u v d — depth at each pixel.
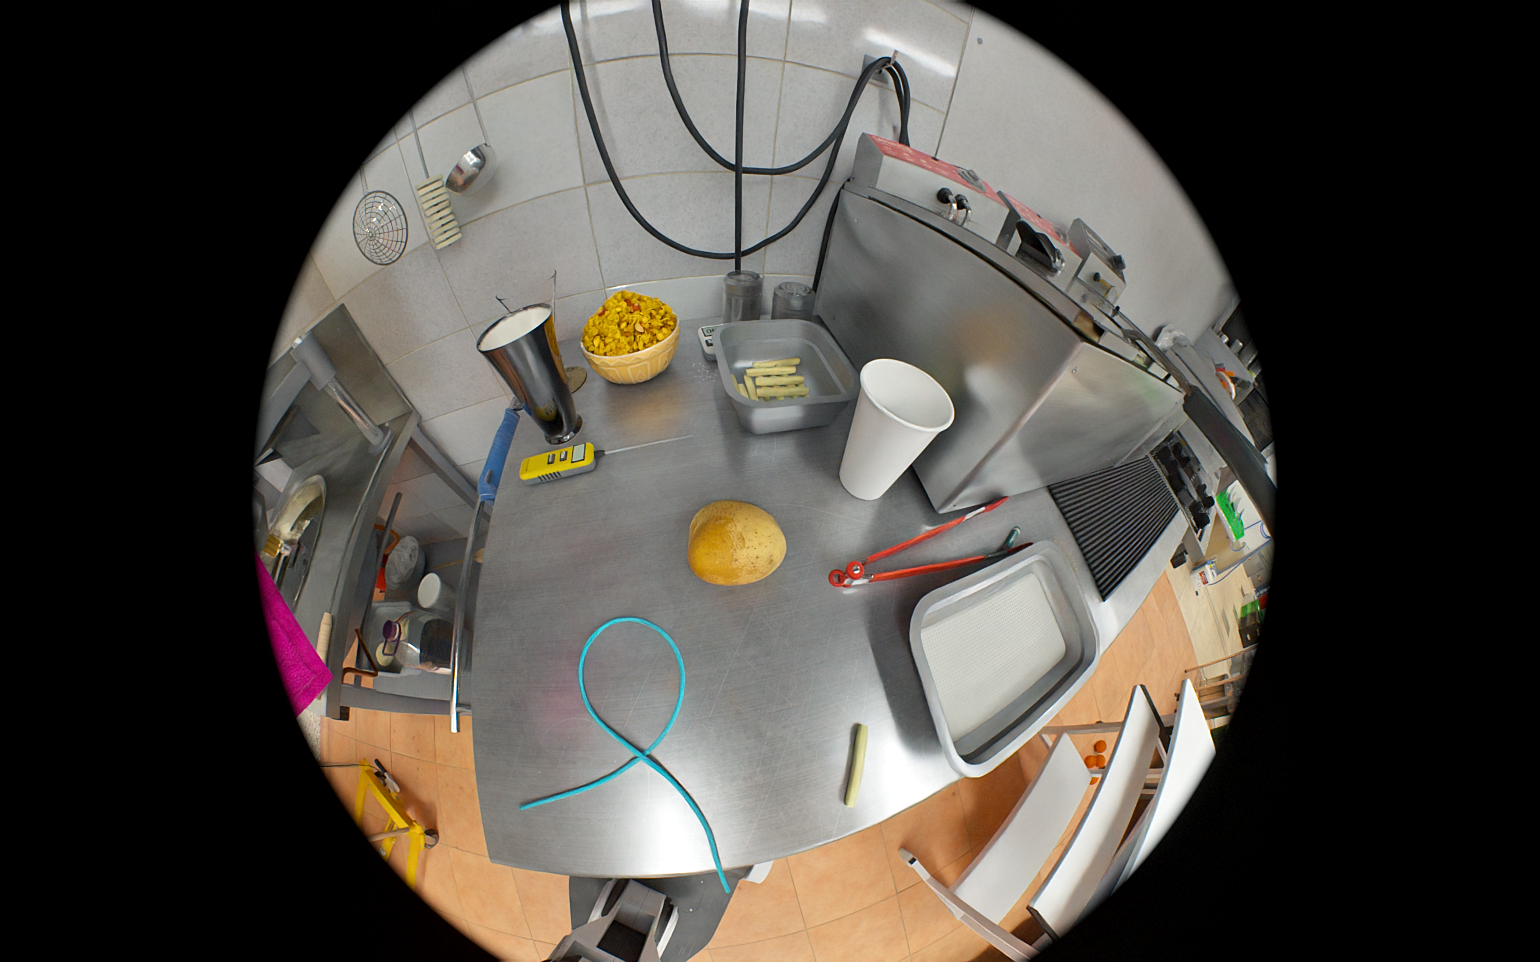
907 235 0.258
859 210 0.321
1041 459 0.267
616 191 0.295
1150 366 0.150
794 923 0.502
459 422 0.543
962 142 0.294
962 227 0.186
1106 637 0.252
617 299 0.315
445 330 0.372
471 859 0.412
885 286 0.322
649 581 0.265
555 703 0.198
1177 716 0.250
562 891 0.460
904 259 0.275
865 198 0.301
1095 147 0.210
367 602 0.369
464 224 0.255
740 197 0.342
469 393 0.500
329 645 0.177
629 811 0.163
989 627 0.259
